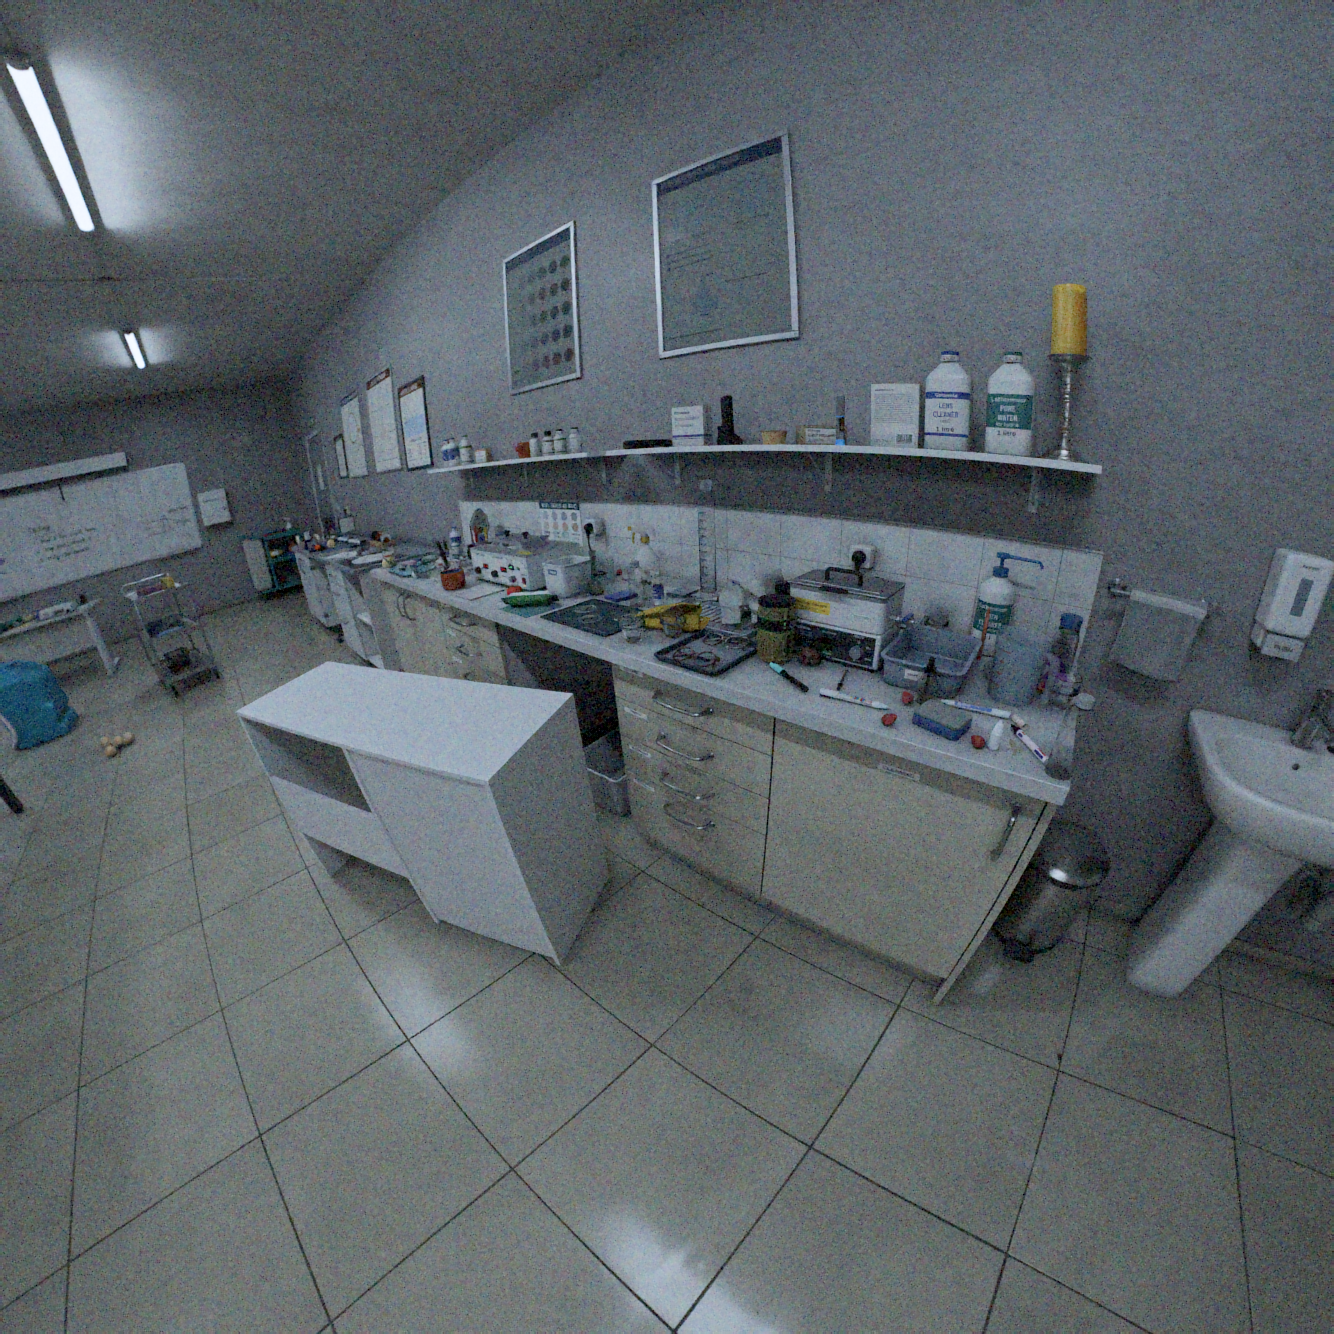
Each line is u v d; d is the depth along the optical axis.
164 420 4.016
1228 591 0.789
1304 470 0.604
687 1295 0.460
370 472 3.647
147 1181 0.469
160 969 0.957
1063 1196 0.520
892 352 1.108
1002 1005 0.984
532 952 1.265
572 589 1.704
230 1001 0.931
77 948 0.927
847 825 1.021
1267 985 0.777
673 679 1.147
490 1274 0.474
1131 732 1.031
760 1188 0.649
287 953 1.133
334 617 3.945
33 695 1.996
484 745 1.040
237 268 2.013
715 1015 1.076
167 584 2.709
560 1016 1.069
